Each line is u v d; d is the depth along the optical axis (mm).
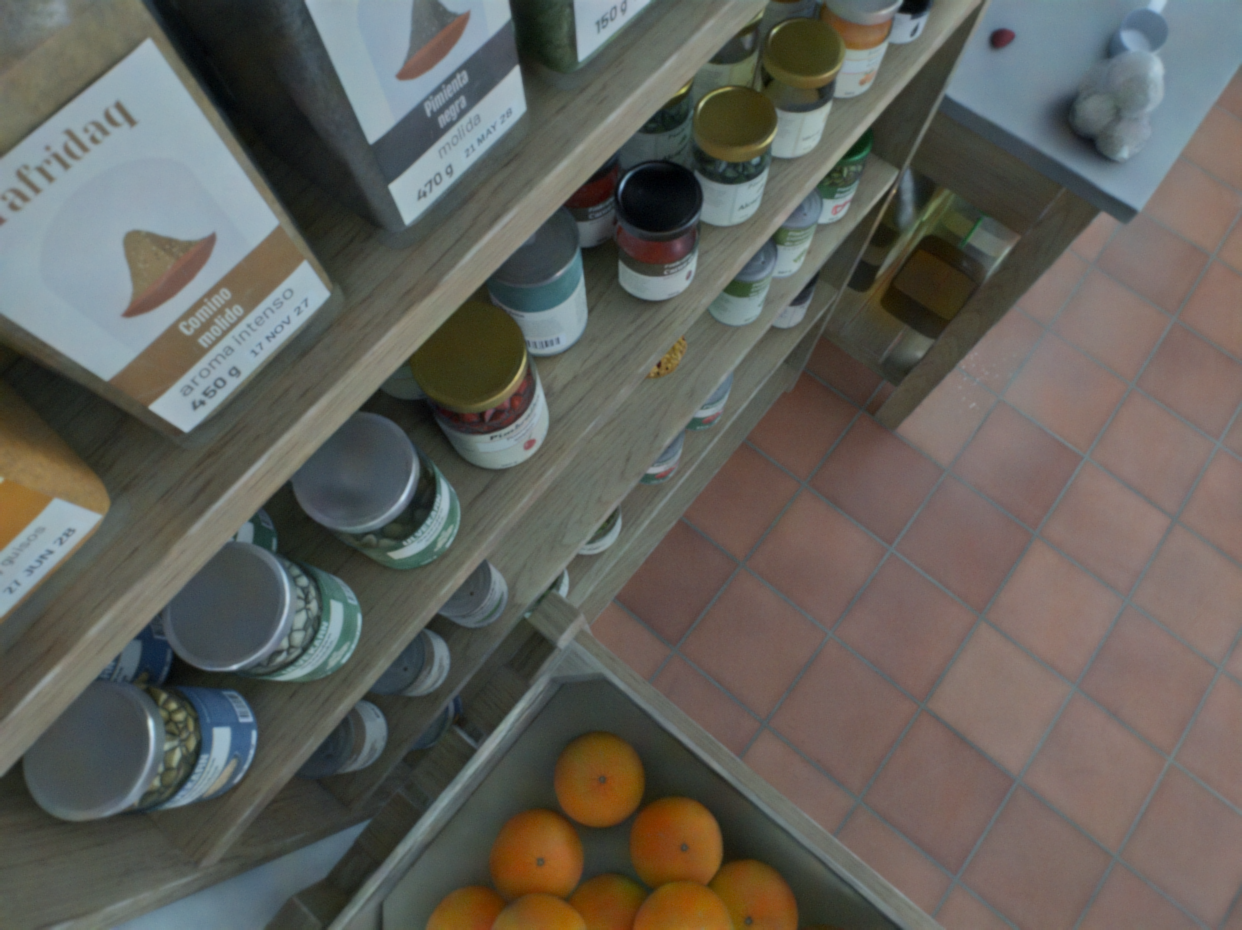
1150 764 1527
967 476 1716
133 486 269
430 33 229
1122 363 1803
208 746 451
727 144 560
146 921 497
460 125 269
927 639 1606
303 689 536
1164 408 1768
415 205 276
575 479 897
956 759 1532
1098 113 883
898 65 708
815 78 580
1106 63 908
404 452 450
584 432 595
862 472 1719
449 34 236
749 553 1662
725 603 1629
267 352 262
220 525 275
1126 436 1746
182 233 203
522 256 520
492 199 305
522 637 1155
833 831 1492
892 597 1633
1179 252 1899
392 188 261
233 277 228
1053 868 1469
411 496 451
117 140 172
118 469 270
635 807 603
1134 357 1808
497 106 279
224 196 207
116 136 172
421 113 248
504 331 475
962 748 1539
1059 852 1478
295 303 258
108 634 261
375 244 299
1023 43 975
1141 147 898
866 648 1600
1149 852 1476
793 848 635
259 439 274
